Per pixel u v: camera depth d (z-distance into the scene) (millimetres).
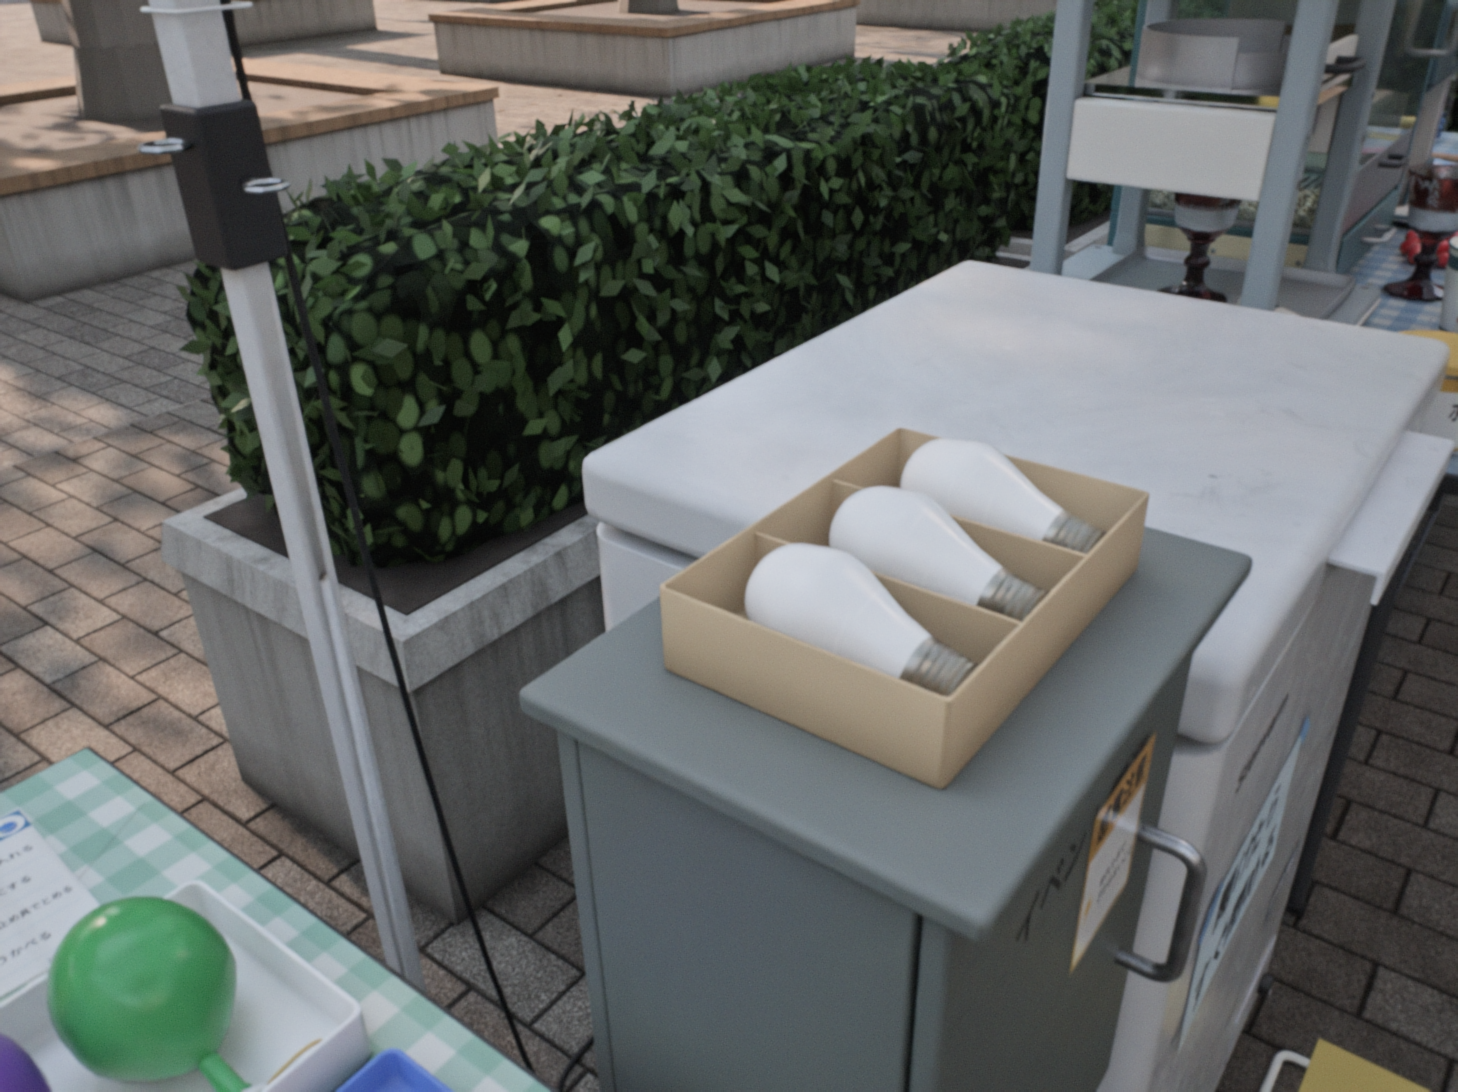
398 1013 612
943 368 1008
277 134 4564
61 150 4241
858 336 1082
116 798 763
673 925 496
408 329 1312
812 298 1935
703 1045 522
